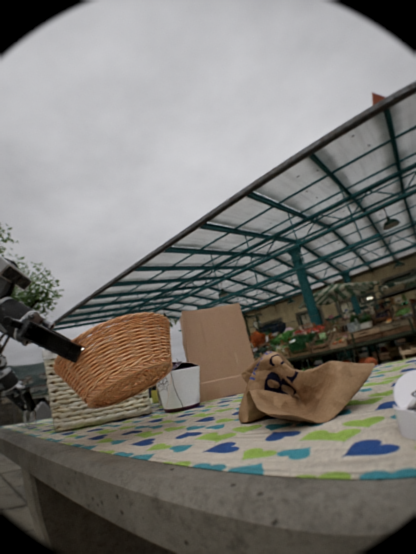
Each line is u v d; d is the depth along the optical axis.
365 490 0.137
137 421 0.604
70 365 0.411
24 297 11.841
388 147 4.163
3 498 1.959
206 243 6.261
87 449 0.387
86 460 0.325
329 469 0.176
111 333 0.419
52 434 0.577
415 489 0.118
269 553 0.141
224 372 0.795
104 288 6.816
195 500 0.189
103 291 6.991
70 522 0.737
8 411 8.241
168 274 7.942
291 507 0.146
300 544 0.130
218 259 8.020
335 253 4.676
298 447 0.238
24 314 0.398
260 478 0.191
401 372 0.489
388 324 3.821
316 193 5.305
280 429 0.314
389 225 5.150
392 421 0.238
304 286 6.012
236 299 13.925
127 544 0.826
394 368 0.563
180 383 0.661
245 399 0.405
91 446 0.401
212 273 9.690
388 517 0.109
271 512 0.150
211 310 0.870
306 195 5.258
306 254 9.820
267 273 11.074
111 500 0.259
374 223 8.194
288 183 4.512
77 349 0.403
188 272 8.404
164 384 0.680
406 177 5.822
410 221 8.383
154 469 0.255
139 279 7.510
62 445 0.440
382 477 0.144
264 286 12.572
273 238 6.809
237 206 4.808
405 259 11.307
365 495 0.131
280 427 0.323
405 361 0.622
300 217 6.019
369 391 0.402
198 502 0.186
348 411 0.319
